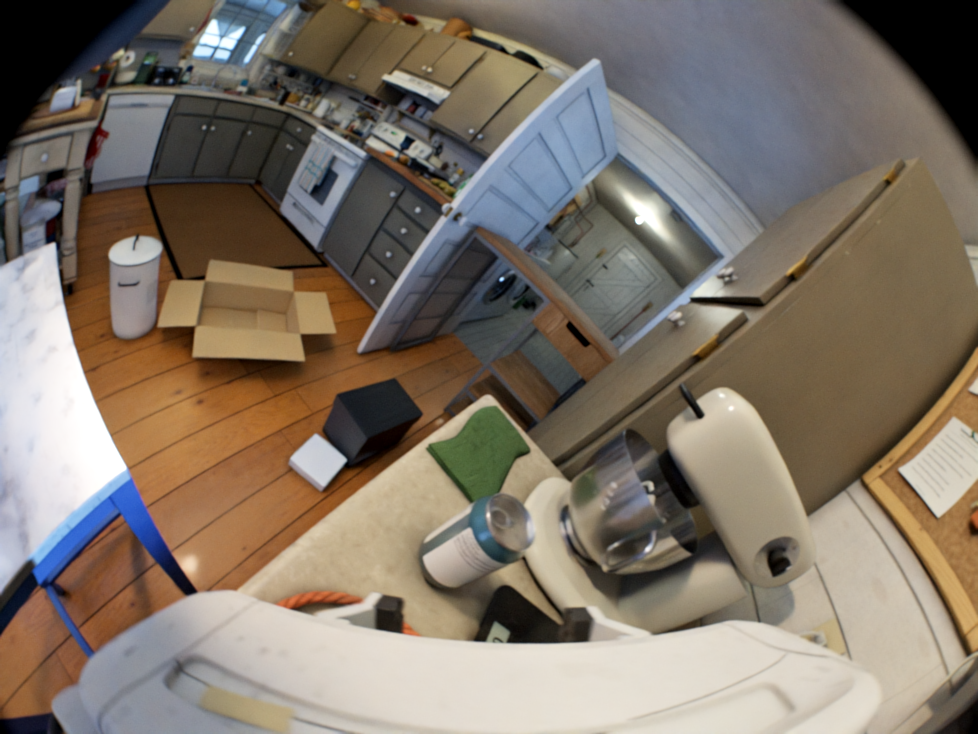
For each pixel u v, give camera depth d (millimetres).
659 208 2496
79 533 99
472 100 1437
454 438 461
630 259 4887
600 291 5361
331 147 1513
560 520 463
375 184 1643
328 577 249
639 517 331
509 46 1267
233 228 1562
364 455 1362
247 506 944
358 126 1874
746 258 628
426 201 1615
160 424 805
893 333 228
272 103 1336
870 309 245
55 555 72
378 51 1301
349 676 56
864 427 321
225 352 985
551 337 1575
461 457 448
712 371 439
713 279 795
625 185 2705
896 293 196
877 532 257
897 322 215
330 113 1863
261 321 1364
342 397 1213
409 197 1618
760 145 730
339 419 1254
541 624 351
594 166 1581
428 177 1629
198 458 880
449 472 420
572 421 841
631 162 1534
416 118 1747
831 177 476
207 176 1492
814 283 293
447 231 1351
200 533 768
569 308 1532
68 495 90
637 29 521
